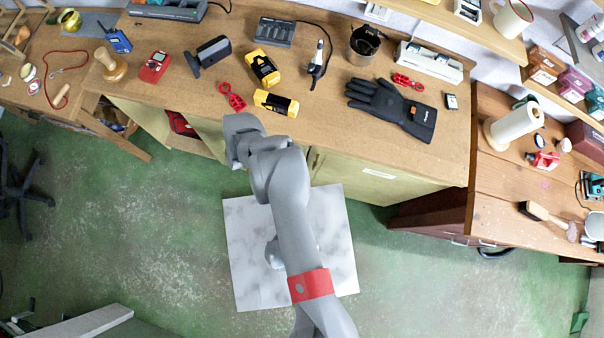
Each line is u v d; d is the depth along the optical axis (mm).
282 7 888
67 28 893
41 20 940
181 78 824
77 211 1521
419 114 791
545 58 664
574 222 848
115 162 1625
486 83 967
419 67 873
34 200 1499
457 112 867
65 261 1428
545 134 935
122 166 1623
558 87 712
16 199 1391
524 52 572
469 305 1554
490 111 929
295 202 312
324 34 900
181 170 1649
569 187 885
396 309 1531
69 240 1467
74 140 1636
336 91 847
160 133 1488
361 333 1483
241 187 1652
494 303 1563
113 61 747
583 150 901
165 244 1532
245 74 840
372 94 821
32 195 1415
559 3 503
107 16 988
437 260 1621
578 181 884
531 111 697
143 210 1569
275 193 318
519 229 823
